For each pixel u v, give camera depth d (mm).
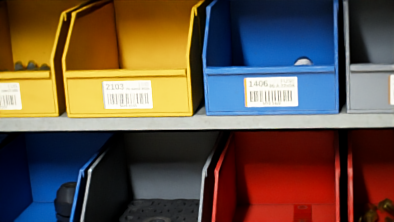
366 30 879
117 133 958
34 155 988
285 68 714
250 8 893
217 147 888
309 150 927
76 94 759
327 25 884
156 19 914
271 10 890
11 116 781
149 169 966
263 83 727
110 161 901
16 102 775
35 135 980
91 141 969
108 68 894
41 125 776
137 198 979
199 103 782
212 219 775
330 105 722
